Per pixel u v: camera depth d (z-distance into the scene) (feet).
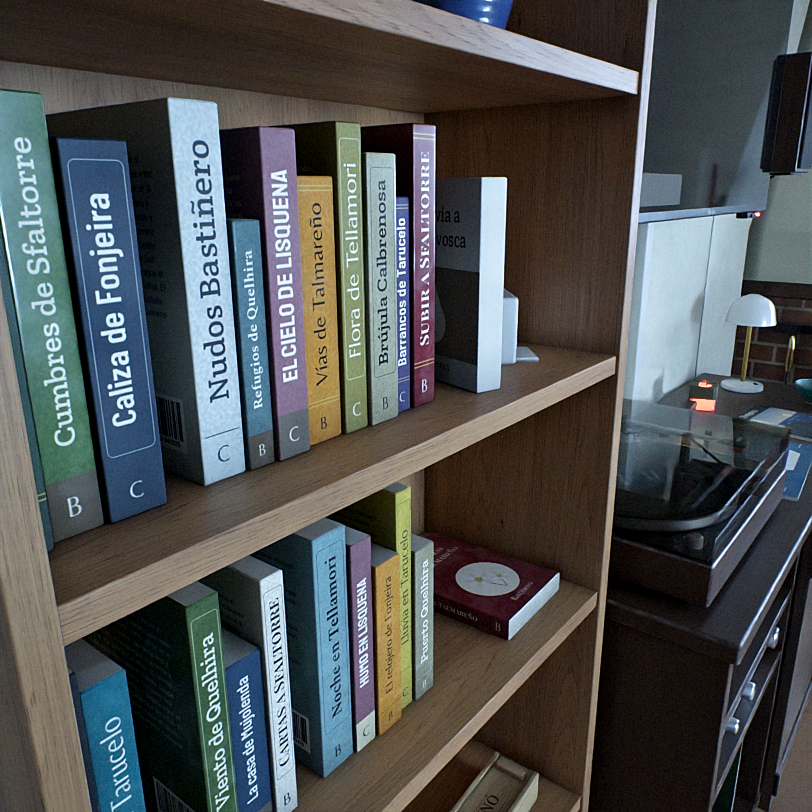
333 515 2.275
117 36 1.451
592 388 2.791
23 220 1.143
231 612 1.803
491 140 2.812
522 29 2.629
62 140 1.160
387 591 2.098
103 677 1.422
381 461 1.666
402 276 1.926
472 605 2.746
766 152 5.403
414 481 3.390
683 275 6.185
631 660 3.205
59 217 1.188
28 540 1.021
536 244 2.796
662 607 3.106
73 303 1.243
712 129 4.321
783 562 3.470
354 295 1.774
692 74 3.895
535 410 2.242
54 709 1.100
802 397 6.021
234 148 1.509
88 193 1.208
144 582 1.205
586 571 3.004
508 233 2.861
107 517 1.355
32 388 1.202
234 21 1.331
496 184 2.052
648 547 3.121
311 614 1.901
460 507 3.356
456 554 3.131
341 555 1.930
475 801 3.120
